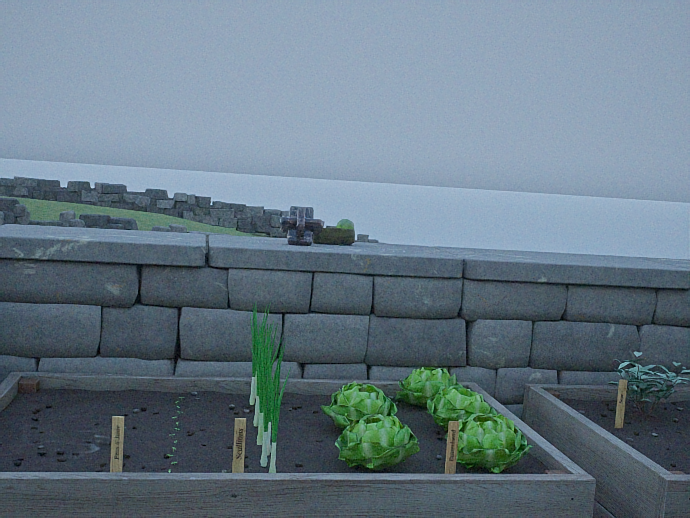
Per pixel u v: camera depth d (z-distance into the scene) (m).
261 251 2.300
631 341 2.521
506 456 1.745
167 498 1.531
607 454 1.951
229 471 1.692
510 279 2.418
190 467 1.698
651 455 1.964
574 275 2.448
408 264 2.371
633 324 2.525
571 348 2.491
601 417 2.282
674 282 2.501
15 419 1.931
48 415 1.982
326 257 2.331
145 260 2.243
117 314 2.267
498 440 1.764
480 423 1.790
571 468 1.728
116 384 2.232
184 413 2.056
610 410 2.356
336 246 2.523
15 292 2.211
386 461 1.698
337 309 2.362
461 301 2.438
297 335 2.352
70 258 2.211
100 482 1.507
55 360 2.247
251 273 2.307
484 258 2.440
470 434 1.782
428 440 1.986
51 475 1.504
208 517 1.547
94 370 2.262
